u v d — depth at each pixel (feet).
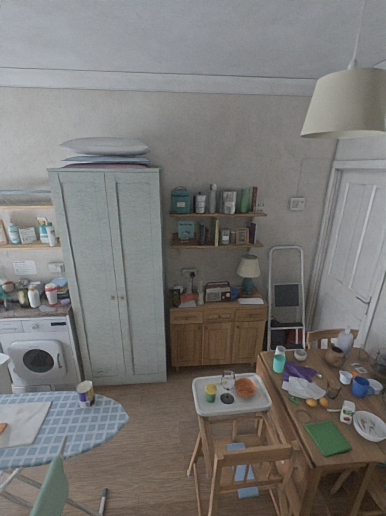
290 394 5.193
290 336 9.818
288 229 8.842
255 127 7.625
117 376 8.201
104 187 6.159
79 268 6.851
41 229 7.720
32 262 8.511
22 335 7.310
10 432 3.889
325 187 8.432
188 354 8.612
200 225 8.183
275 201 8.460
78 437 3.837
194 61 5.940
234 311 8.158
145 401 7.928
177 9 3.975
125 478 5.972
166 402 7.900
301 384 5.375
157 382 8.629
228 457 3.665
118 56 5.701
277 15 4.111
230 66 6.219
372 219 6.938
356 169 7.313
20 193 7.735
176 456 6.433
